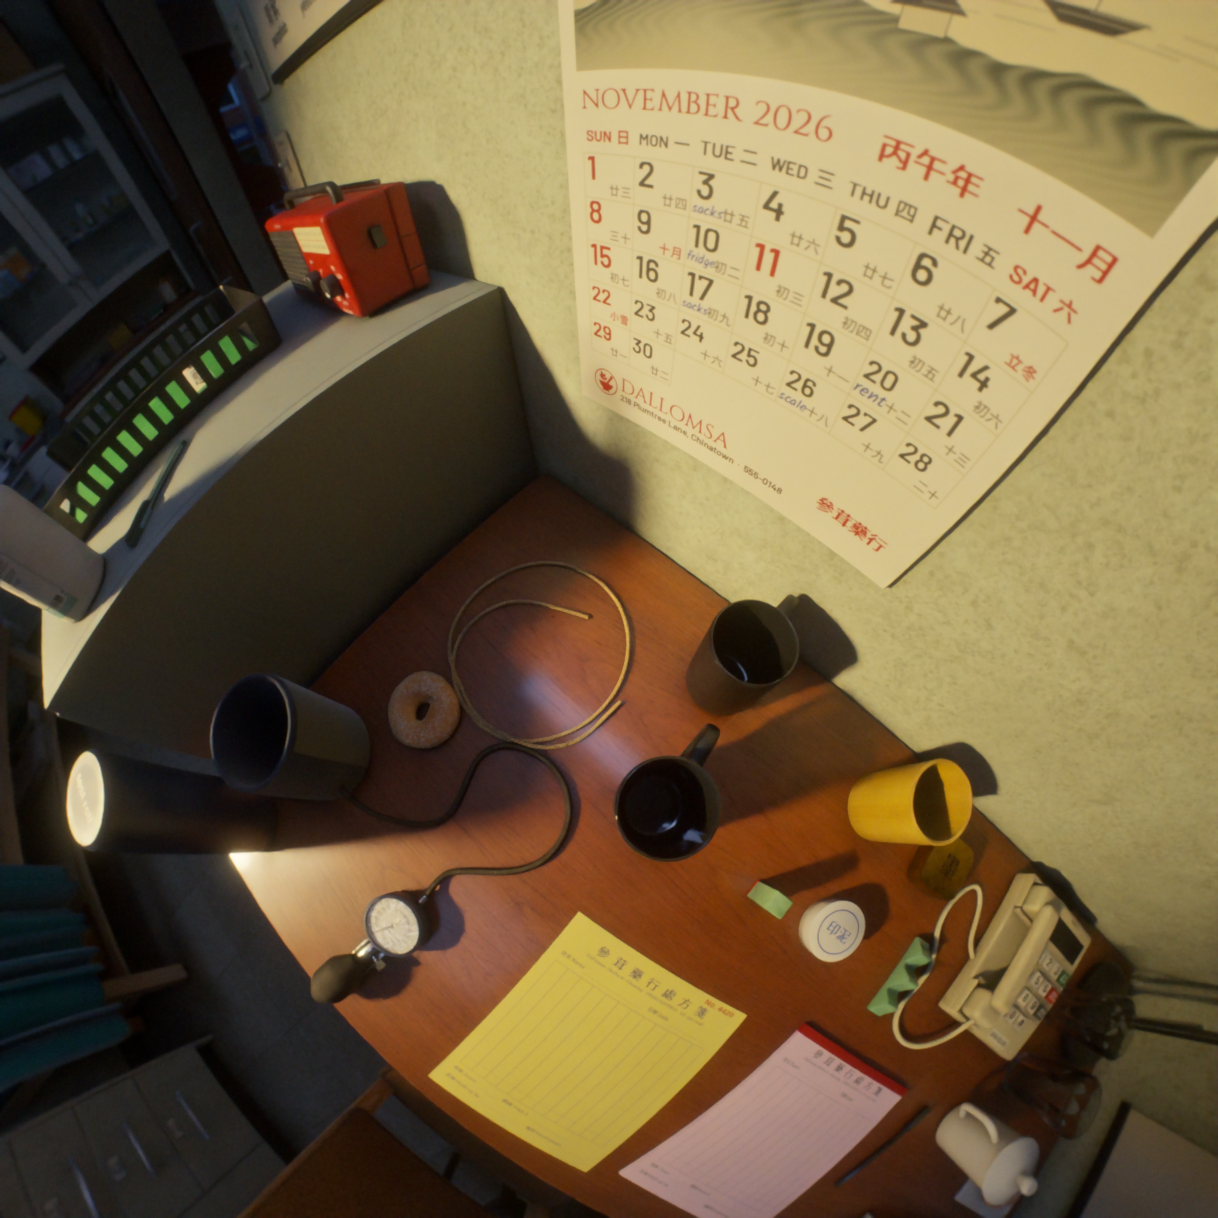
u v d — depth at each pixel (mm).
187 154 444
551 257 283
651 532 518
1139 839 184
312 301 381
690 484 400
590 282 272
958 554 235
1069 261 71
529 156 204
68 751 1066
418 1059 291
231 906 918
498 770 427
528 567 523
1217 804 106
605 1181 222
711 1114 259
